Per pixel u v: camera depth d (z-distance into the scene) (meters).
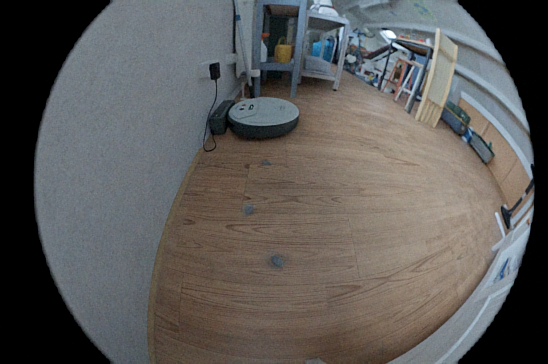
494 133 0.878
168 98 0.325
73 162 0.073
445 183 0.589
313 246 0.376
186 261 0.314
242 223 0.404
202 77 0.467
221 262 0.329
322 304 0.278
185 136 0.465
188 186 0.465
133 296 0.166
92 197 0.121
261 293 0.291
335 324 0.242
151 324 0.167
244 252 0.353
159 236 0.329
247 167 0.539
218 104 0.728
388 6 1.315
